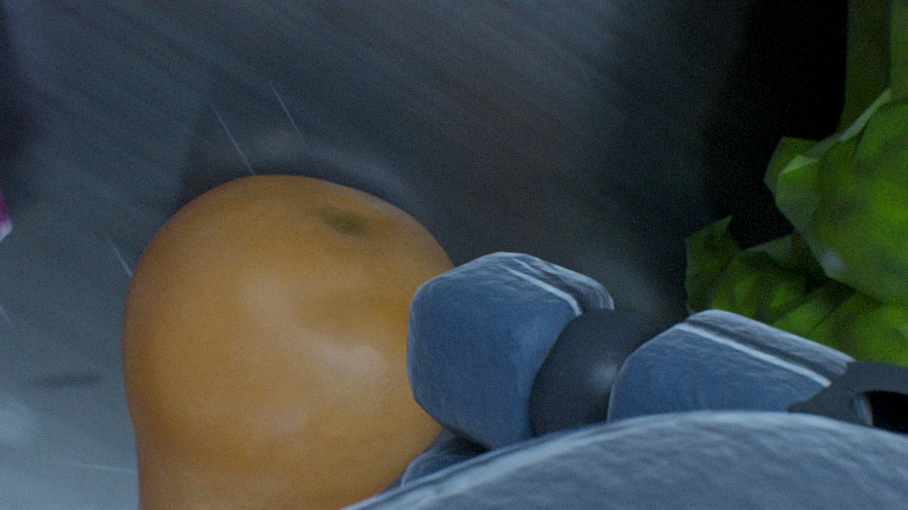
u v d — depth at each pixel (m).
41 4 0.292
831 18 0.310
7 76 0.294
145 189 0.302
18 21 0.292
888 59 0.230
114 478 0.315
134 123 0.299
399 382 0.251
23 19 0.292
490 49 0.303
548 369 0.120
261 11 0.297
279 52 0.299
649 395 0.111
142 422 0.264
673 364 0.111
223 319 0.246
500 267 0.129
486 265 0.130
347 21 0.299
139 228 0.304
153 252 0.261
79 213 0.302
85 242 0.303
